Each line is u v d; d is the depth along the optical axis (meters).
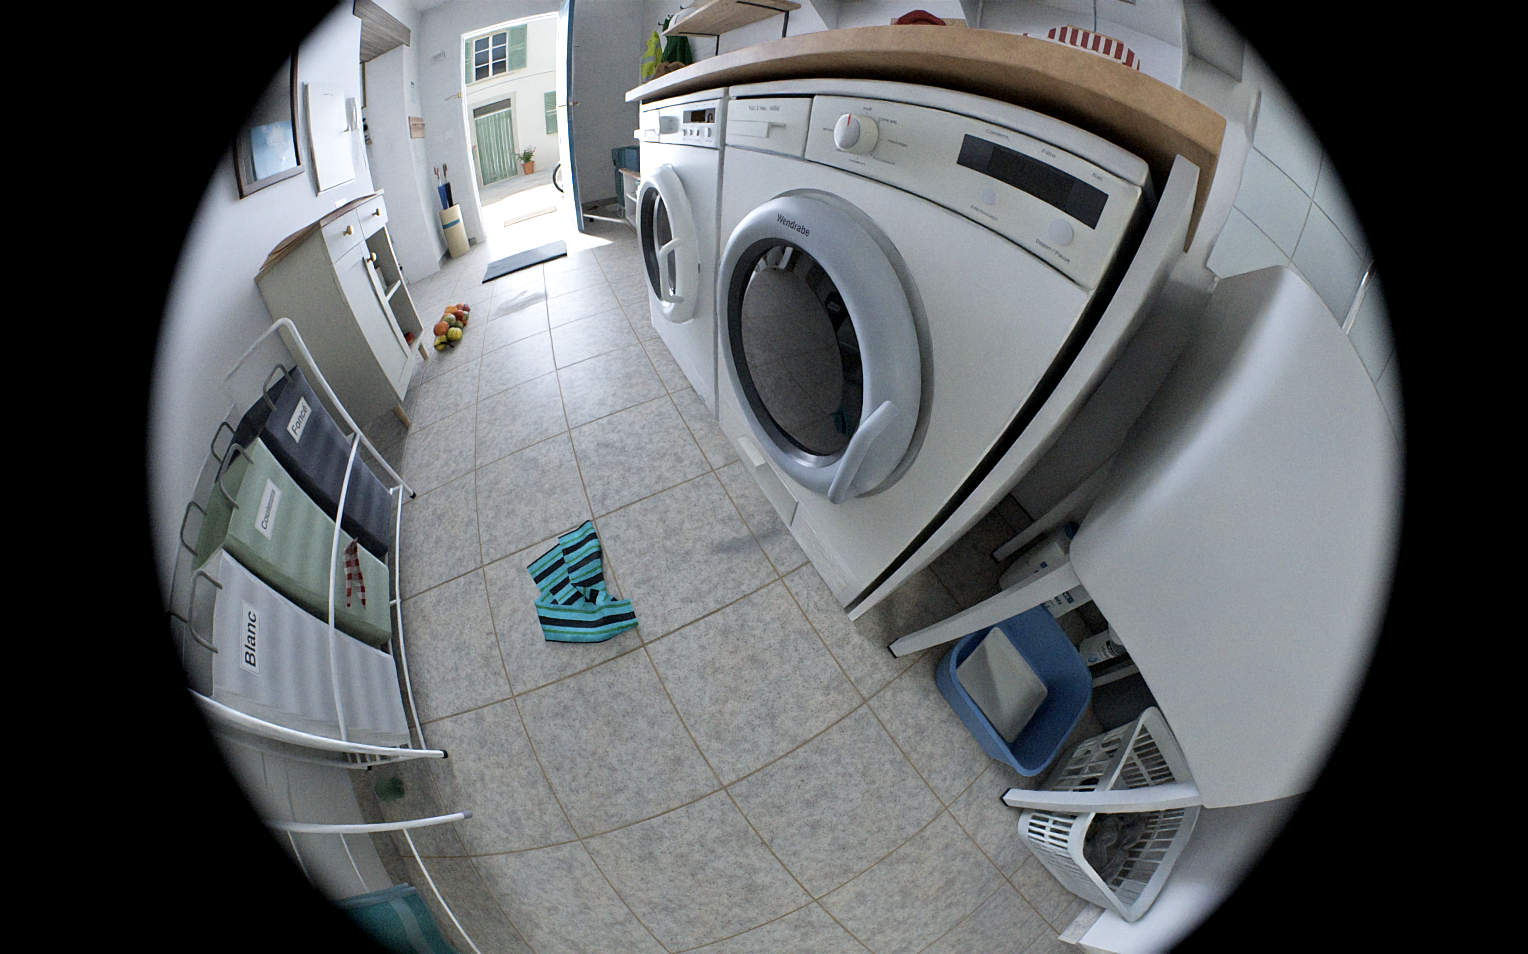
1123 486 0.243
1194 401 0.157
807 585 0.779
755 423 0.664
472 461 0.858
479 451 0.883
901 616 0.748
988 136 0.171
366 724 0.225
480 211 2.032
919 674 0.663
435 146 1.263
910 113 0.209
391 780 0.240
